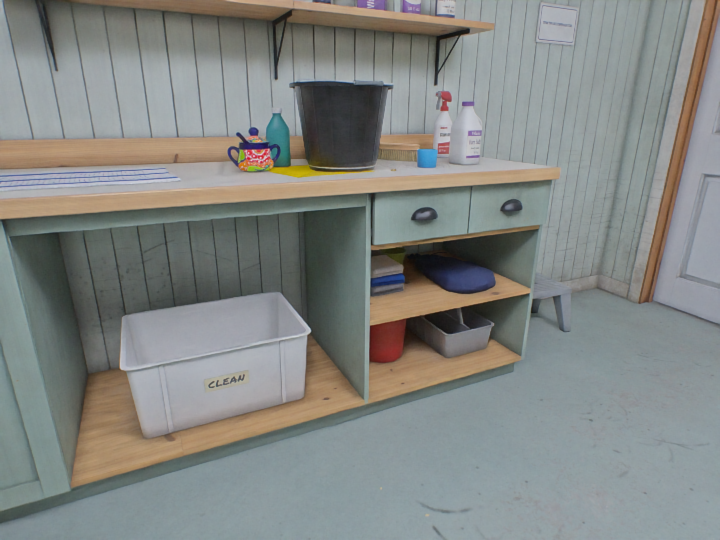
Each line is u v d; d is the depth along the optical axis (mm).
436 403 1800
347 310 1662
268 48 1720
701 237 2502
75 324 1671
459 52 2069
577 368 2057
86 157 1557
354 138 1405
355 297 1578
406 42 1947
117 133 1591
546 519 1289
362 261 1485
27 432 1158
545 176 1628
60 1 1415
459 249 2226
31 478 1204
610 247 2891
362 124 1397
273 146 1486
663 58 2457
